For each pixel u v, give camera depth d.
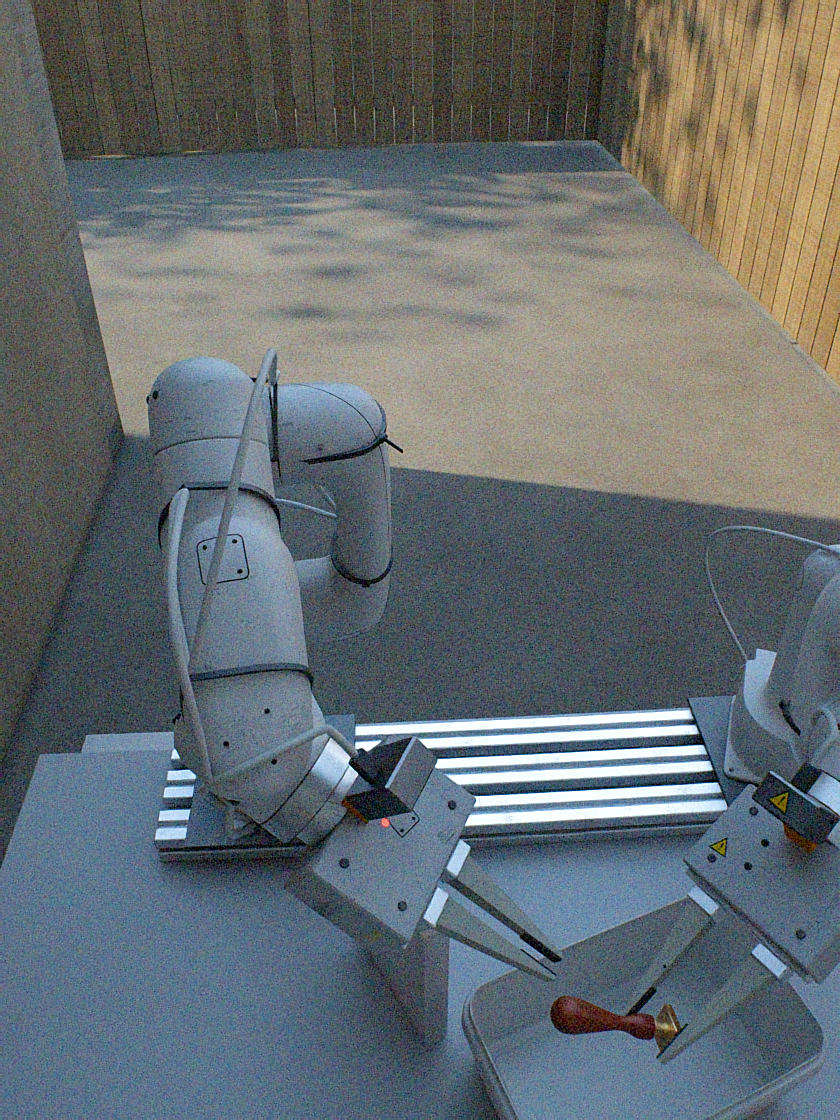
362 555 0.775
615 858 0.964
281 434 0.676
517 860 0.964
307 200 5.673
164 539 0.584
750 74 4.064
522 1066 0.790
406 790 0.524
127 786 1.045
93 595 2.548
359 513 0.740
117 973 0.863
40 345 2.444
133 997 0.843
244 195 5.789
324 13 6.141
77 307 2.780
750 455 3.132
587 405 3.430
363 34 6.241
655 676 2.275
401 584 2.578
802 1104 0.759
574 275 4.558
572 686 2.250
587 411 3.391
